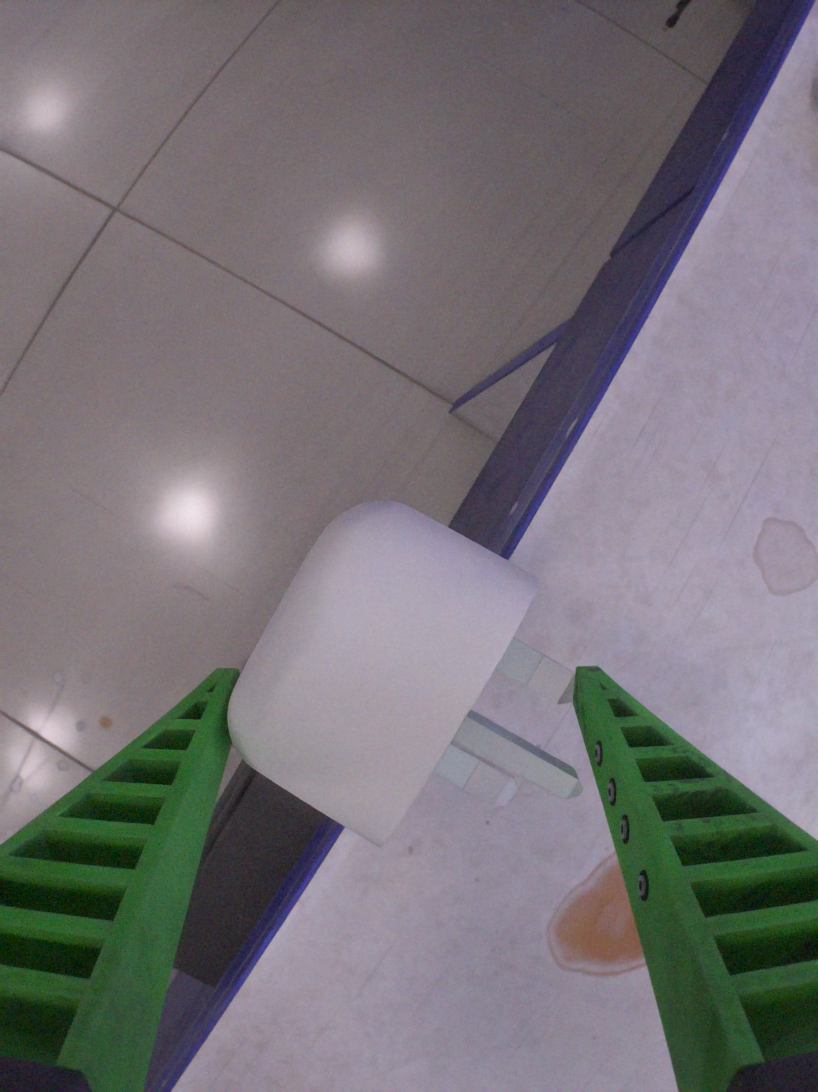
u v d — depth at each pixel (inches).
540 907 9.66
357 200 38.35
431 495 39.39
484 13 38.42
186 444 38.09
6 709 37.73
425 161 38.57
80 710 38.14
